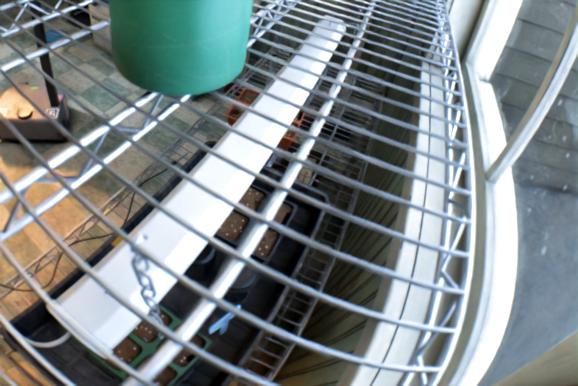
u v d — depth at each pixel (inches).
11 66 8.70
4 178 5.07
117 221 41.09
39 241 35.19
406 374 2.46
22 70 71.29
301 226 20.80
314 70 26.24
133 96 68.63
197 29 7.37
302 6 66.36
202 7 7.19
